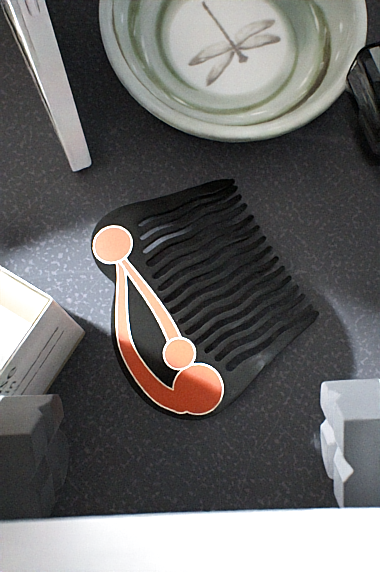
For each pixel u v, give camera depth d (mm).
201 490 183
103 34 192
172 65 207
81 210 202
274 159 210
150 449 185
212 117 200
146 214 194
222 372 184
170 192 206
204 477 184
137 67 199
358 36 196
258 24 213
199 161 209
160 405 184
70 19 219
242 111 203
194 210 204
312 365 194
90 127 210
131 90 189
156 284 189
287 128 188
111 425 186
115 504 181
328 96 190
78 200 203
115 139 209
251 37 211
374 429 84
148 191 205
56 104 157
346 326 197
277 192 207
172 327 187
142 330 187
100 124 210
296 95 203
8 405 97
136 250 191
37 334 140
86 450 184
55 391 188
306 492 184
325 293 200
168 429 187
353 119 215
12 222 200
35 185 204
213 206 198
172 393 184
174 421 188
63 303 195
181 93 203
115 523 52
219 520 51
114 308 189
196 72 207
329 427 100
